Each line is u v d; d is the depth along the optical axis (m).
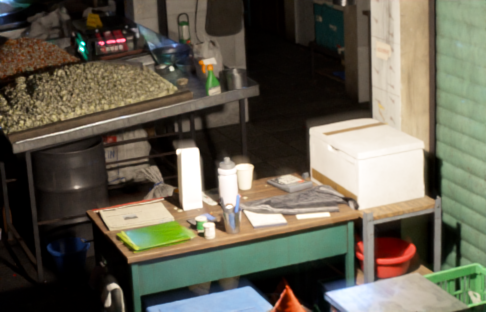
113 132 7.223
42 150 6.368
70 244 6.112
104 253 4.538
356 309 3.376
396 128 4.736
